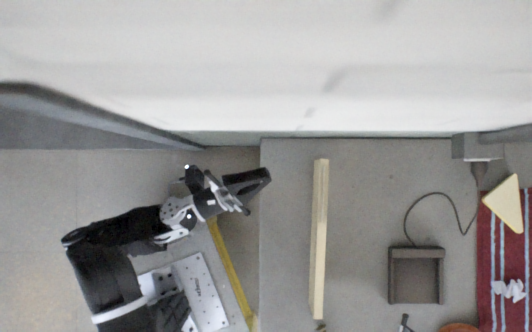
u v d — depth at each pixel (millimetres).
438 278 1938
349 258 1965
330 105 1002
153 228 1842
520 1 380
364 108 1049
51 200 2865
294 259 1965
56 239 2865
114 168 2865
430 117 1226
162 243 1838
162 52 550
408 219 1965
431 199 1965
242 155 2865
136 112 1138
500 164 1965
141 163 2865
